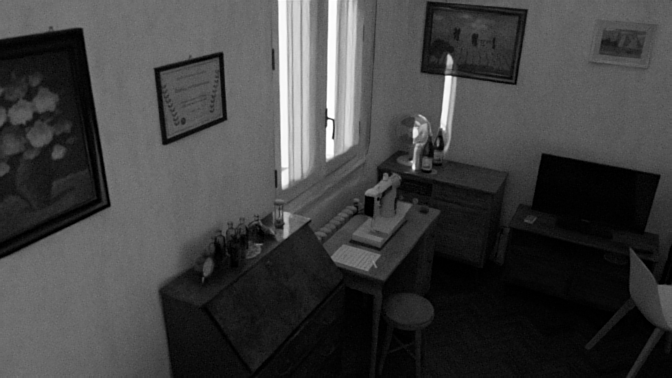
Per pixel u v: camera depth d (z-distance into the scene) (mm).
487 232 3943
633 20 3410
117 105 1891
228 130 2473
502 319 3779
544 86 3809
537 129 3937
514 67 3849
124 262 2080
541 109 3874
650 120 3565
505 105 3985
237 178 2614
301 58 2825
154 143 2086
